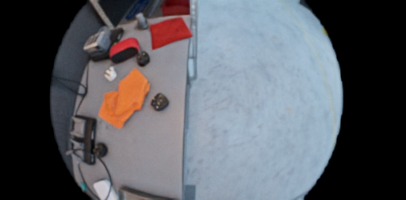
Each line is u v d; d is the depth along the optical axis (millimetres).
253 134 1186
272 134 1176
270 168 1055
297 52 1560
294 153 1082
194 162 1114
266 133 1183
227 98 1309
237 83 1362
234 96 1315
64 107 321
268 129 1196
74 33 311
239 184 1022
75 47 350
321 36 1906
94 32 467
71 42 311
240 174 1059
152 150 330
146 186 292
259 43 1565
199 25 1661
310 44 1682
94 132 330
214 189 1016
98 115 360
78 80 419
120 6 630
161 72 405
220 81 1369
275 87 1348
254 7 1927
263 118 1235
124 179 294
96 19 441
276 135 1170
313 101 1282
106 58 418
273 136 1169
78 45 369
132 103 341
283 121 1216
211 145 1165
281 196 905
